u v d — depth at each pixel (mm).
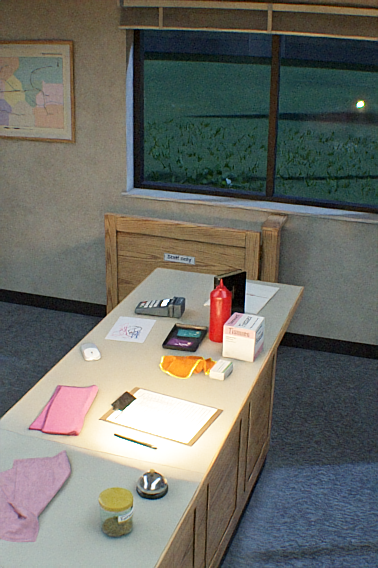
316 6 4098
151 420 2360
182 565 2390
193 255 4632
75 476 2088
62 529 1877
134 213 4977
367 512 3402
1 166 5166
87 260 5216
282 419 4152
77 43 4675
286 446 3909
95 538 1849
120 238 4766
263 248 4492
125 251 4786
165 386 2563
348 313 4757
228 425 2345
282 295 3296
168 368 2674
